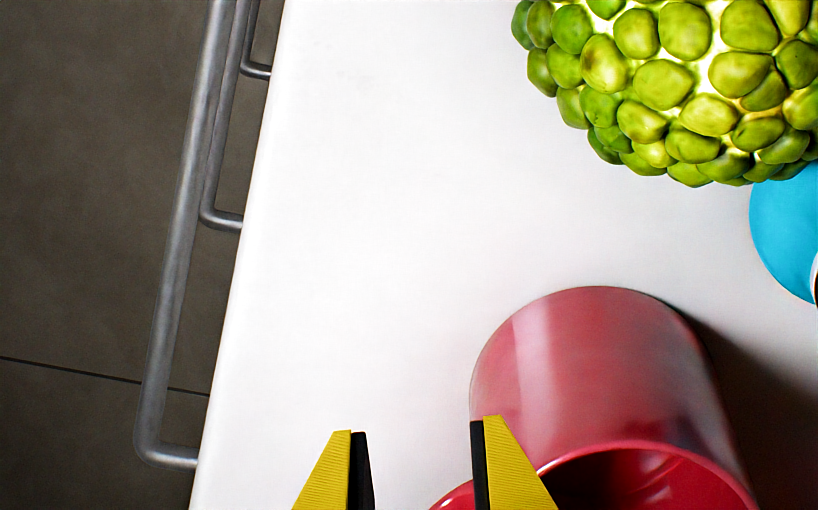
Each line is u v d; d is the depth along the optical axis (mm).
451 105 562
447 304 588
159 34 1501
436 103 562
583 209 575
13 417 1638
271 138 569
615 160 513
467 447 608
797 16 444
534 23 494
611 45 466
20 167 1547
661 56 456
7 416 1638
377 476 612
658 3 456
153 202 1557
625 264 582
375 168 571
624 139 485
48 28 1500
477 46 555
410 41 555
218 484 615
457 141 567
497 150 568
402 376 598
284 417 604
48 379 1623
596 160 568
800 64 446
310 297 588
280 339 594
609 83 465
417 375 598
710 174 477
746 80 441
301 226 578
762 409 601
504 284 585
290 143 568
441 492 614
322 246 581
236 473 613
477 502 235
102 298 1592
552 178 571
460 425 605
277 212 577
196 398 1628
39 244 1573
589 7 471
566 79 487
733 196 572
